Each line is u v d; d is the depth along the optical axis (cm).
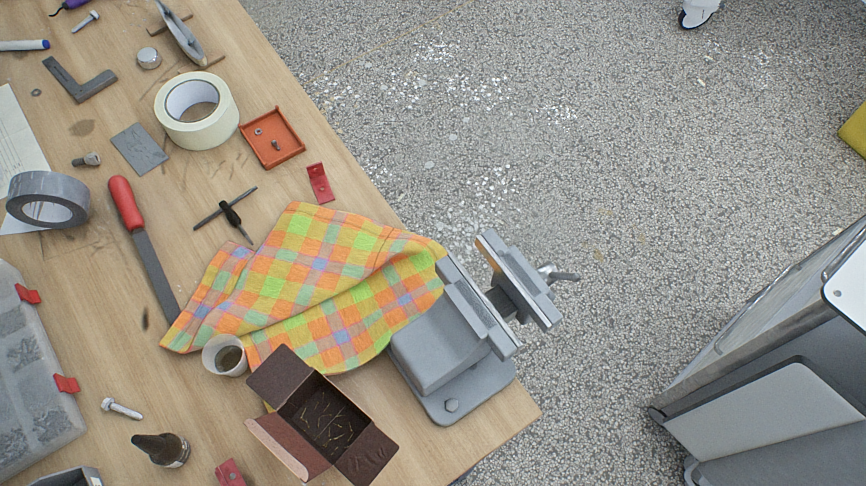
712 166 201.9
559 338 176.1
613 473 160.7
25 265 86.1
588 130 207.3
